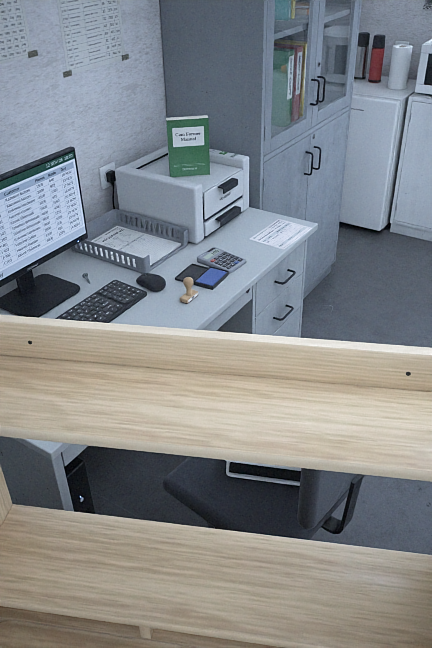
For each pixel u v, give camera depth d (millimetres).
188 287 1889
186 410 799
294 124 2591
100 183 2354
